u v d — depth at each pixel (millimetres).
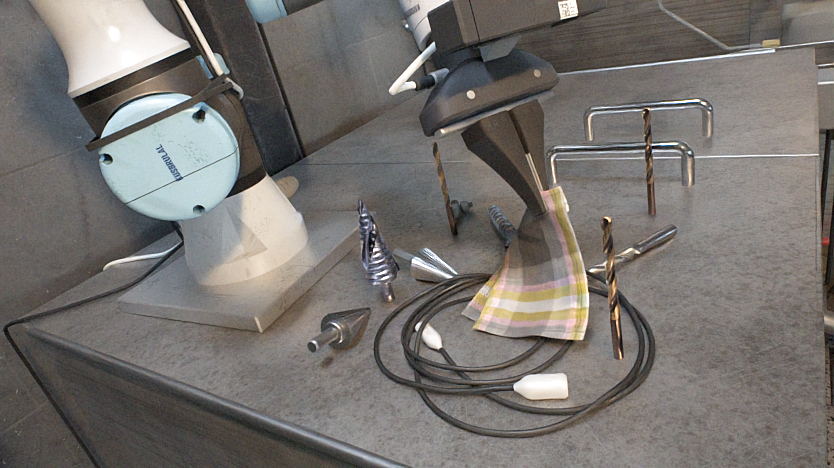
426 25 374
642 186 558
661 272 418
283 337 458
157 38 372
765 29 1160
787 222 439
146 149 366
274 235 540
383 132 1006
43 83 731
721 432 281
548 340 377
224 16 841
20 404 729
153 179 374
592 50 1370
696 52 1252
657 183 557
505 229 507
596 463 282
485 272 477
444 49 317
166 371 452
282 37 1063
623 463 278
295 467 400
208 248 525
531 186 381
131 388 518
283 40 1065
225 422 431
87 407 645
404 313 449
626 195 548
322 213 651
